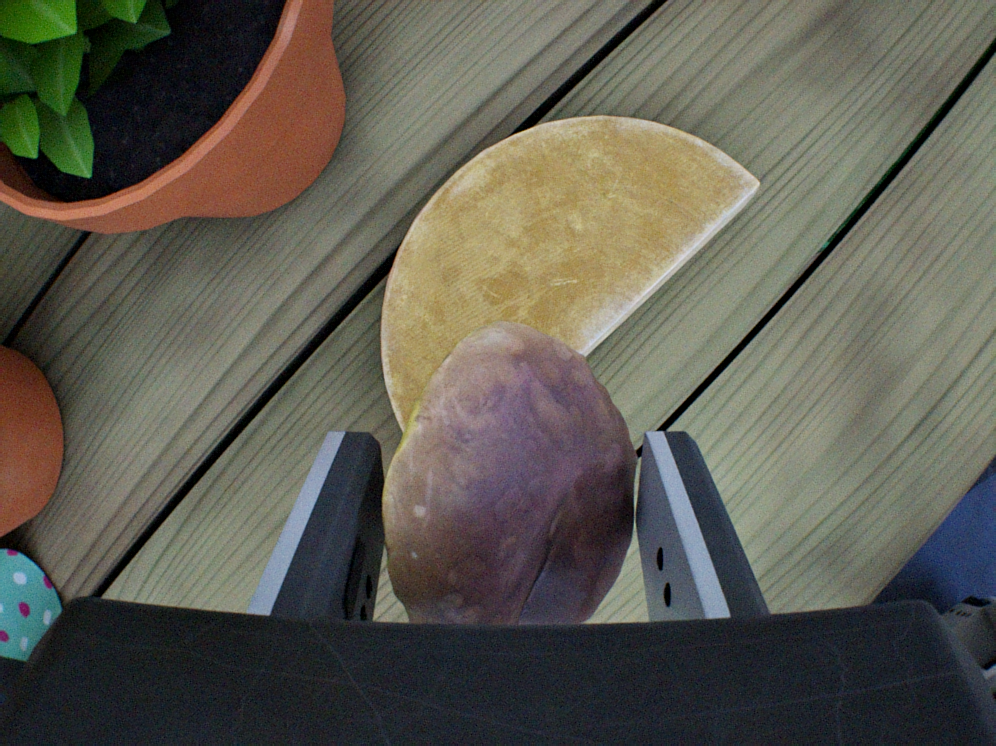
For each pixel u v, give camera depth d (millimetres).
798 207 255
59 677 63
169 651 67
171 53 189
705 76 259
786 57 255
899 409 250
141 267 280
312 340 275
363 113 271
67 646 66
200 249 277
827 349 254
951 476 248
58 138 155
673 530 107
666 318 260
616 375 261
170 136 186
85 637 68
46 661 64
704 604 88
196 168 170
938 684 60
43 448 263
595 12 263
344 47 273
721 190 231
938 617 70
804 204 255
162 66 188
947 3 248
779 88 256
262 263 275
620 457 131
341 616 100
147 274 280
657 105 260
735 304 257
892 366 251
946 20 248
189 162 167
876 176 252
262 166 211
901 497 250
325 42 186
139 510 279
